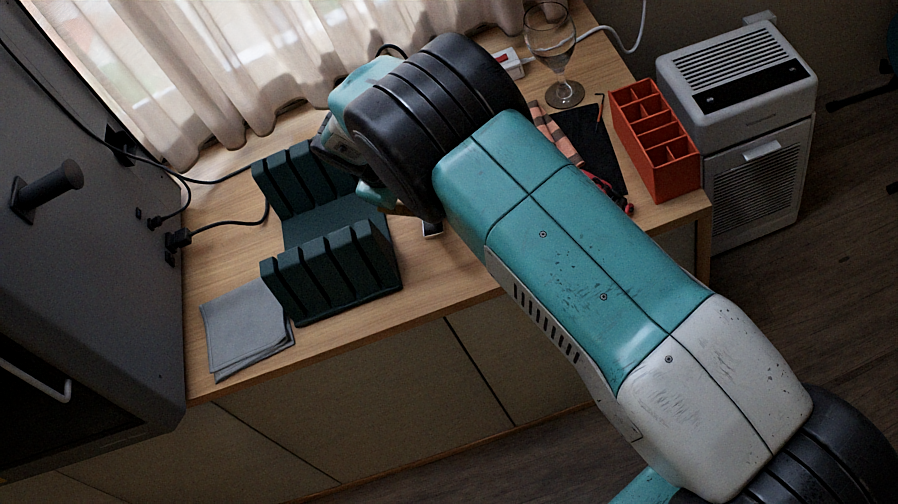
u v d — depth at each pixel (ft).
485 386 4.284
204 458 4.218
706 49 4.229
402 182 1.476
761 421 1.194
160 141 4.093
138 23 3.420
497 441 5.008
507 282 1.459
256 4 3.596
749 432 1.189
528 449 4.910
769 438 1.193
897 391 4.270
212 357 3.643
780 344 4.742
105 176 3.489
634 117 3.497
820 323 4.721
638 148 3.296
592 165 3.632
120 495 4.433
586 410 4.938
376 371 3.815
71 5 3.285
